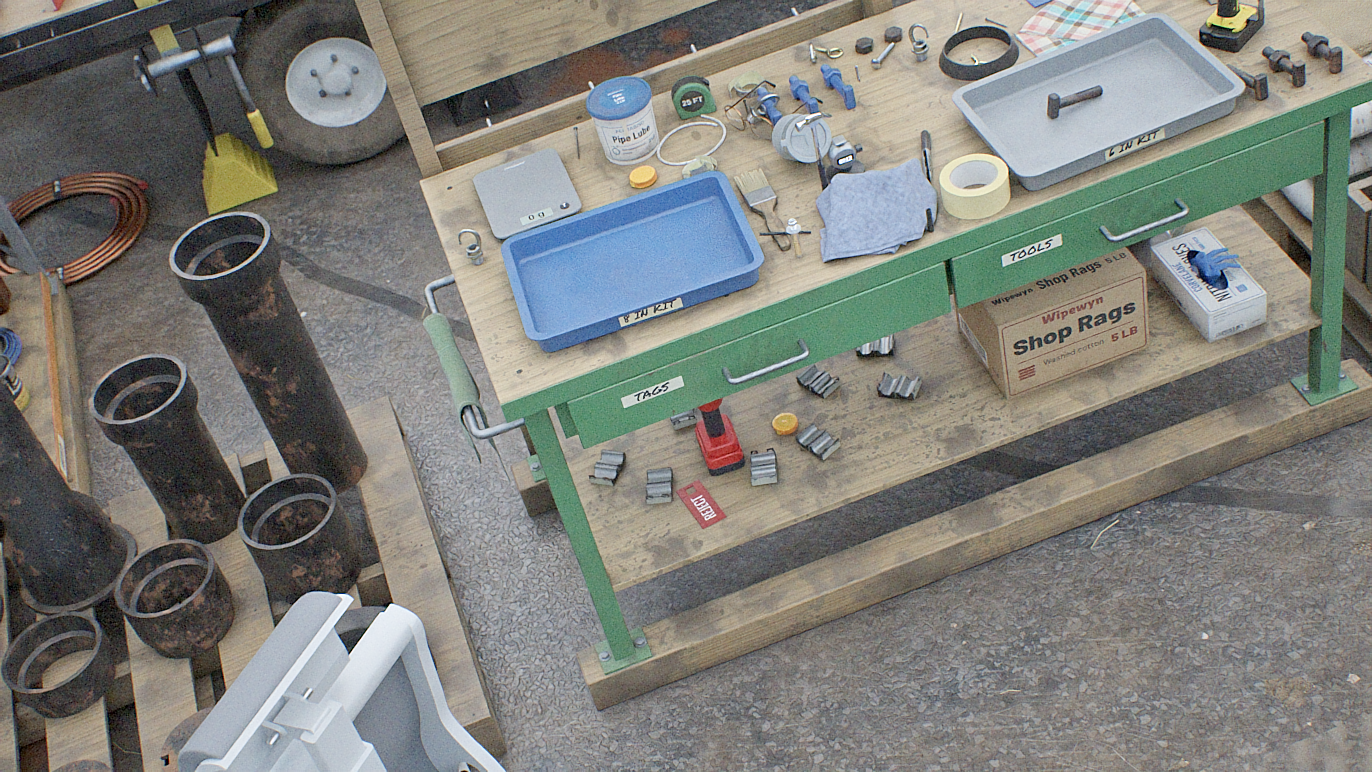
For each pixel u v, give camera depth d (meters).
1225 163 3.268
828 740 3.572
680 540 3.606
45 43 4.651
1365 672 3.435
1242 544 3.694
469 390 3.407
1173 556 3.708
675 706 3.706
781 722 3.624
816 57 3.630
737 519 3.613
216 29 5.984
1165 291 3.805
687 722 3.672
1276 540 3.684
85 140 5.675
